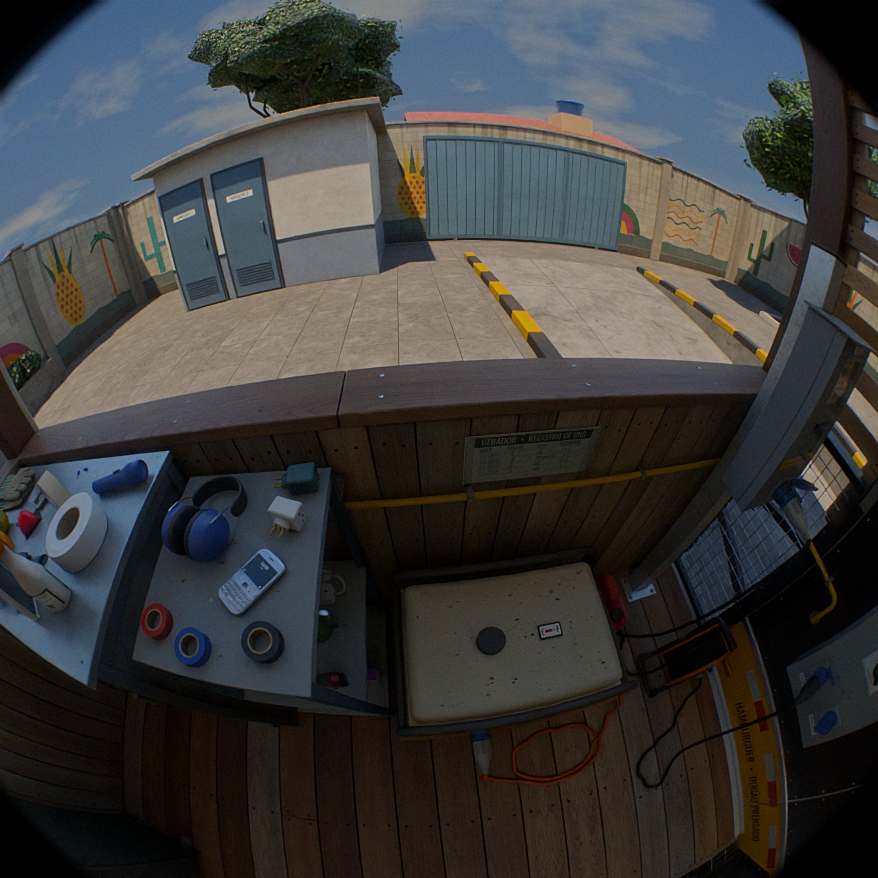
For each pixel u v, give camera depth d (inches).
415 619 30.26
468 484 31.54
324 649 28.31
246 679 13.91
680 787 21.61
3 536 7.61
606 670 24.58
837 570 16.34
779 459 19.07
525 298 167.53
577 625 28.47
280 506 20.81
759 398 23.53
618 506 37.37
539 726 35.50
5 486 17.66
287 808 25.18
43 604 10.29
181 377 111.04
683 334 152.30
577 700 22.36
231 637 15.65
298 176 136.44
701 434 30.04
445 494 32.20
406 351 110.53
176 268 155.95
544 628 28.52
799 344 15.30
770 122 61.22
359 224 161.47
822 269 11.75
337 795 28.08
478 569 33.19
